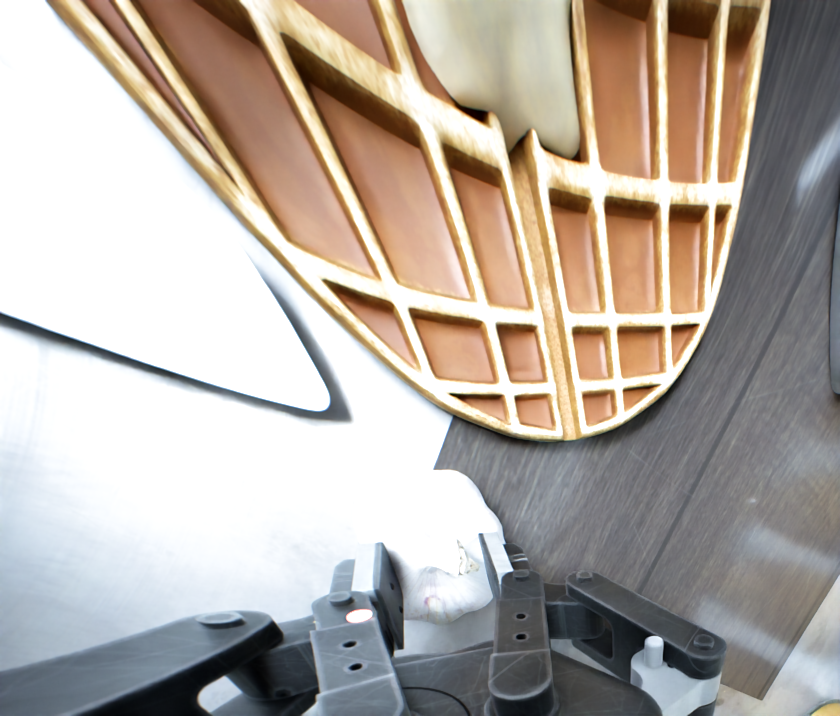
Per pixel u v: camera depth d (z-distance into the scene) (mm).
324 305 154
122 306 149
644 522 245
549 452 207
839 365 258
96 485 164
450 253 163
